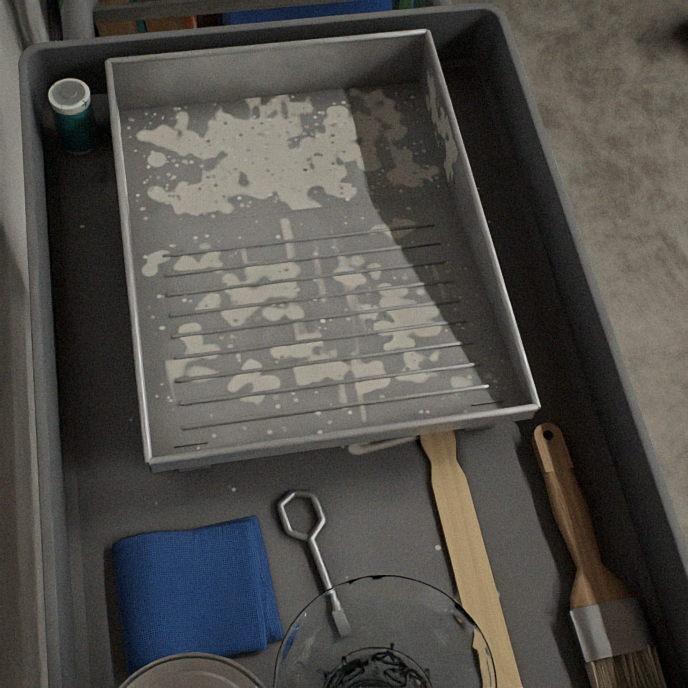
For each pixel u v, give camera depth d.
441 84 0.979
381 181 1.003
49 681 0.711
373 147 1.021
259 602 0.802
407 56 1.034
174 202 0.979
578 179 2.013
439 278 0.932
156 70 0.993
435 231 0.968
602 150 2.050
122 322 0.918
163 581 0.795
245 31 1.004
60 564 0.772
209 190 0.987
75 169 0.993
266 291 0.919
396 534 0.839
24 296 1.246
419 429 0.822
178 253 0.943
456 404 0.847
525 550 0.838
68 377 0.890
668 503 0.794
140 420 0.806
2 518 0.953
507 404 0.848
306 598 0.811
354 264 0.940
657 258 1.935
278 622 0.799
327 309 0.907
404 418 0.838
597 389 0.890
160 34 0.994
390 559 0.829
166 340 0.883
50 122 1.018
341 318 0.901
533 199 0.988
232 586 0.807
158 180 0.990
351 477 0.860
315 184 0.997
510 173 1.016
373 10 1.840
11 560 0.969
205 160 1.004
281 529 0.836
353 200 0.990
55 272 0.937
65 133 0.978
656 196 2.003
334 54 1.015
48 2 1.971
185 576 0.803
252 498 0.847
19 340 1.170
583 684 0.791
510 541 0.841
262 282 0.923
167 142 1.012
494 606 0.812
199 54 0.984
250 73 1.017
